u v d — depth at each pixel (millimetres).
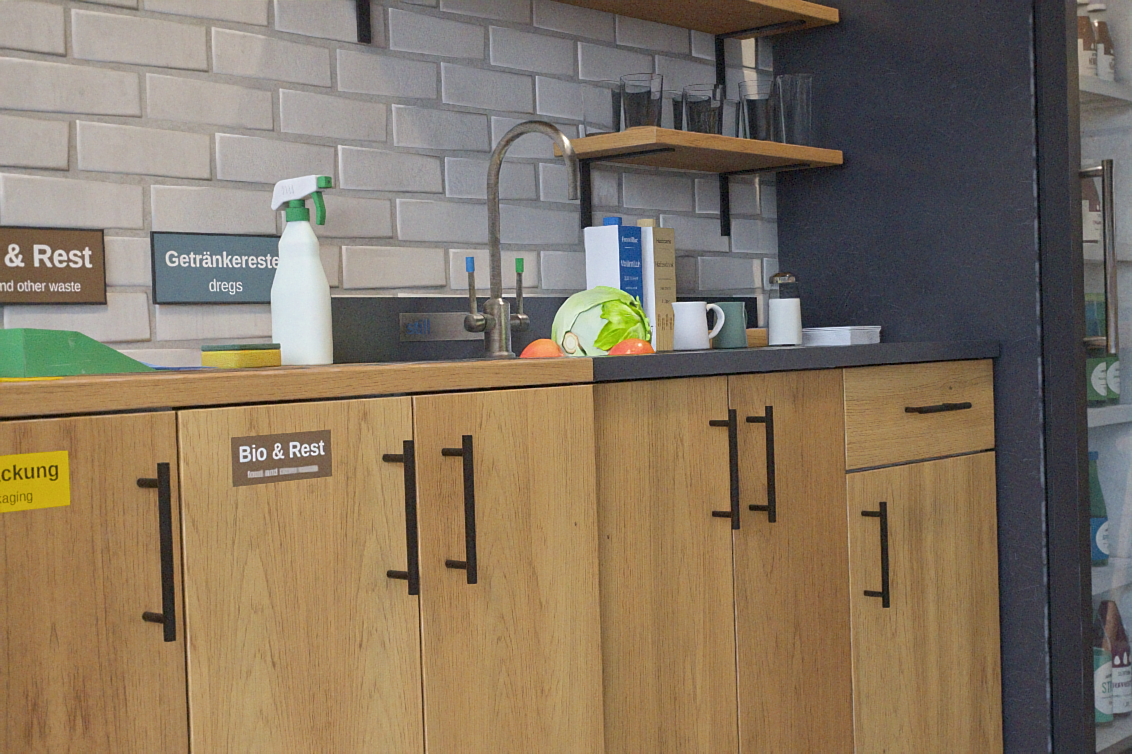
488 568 1892
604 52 2917
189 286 2230
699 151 2798
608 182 2923
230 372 1702
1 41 2030
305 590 1686
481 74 2678
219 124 2282
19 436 1443
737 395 2323
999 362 2936
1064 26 2830
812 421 2471
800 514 2444
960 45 2962
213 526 1599
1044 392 2895
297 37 2390
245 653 1627
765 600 2372
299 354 2238
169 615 1509
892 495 2649
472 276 2500
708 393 2271
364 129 2486
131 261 2170
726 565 2299
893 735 2644
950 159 2985
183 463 1573
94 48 2130
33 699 1451
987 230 2941
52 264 2072
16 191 2044
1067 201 2839
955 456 2833
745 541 2335
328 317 2252
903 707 2669
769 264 3309
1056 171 2850
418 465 1809
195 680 1582
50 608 1464
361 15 2468
